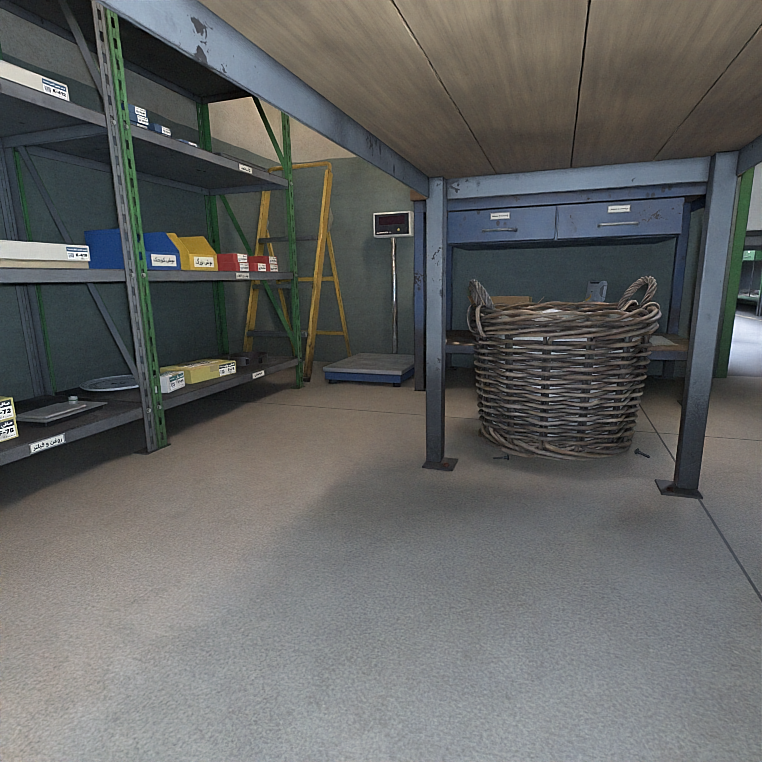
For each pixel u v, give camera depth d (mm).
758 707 585
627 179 1113
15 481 1303
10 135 1456
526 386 1364
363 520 1057
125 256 1376
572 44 534
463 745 544
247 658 676
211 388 1758
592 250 2495
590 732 557
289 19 472
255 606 784
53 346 1675
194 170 1953
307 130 2861
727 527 1000
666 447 1468
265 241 2653
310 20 475
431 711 588
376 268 2894
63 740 559
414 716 581
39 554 947
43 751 546
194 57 438
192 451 1510
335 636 714
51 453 1516
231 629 733
